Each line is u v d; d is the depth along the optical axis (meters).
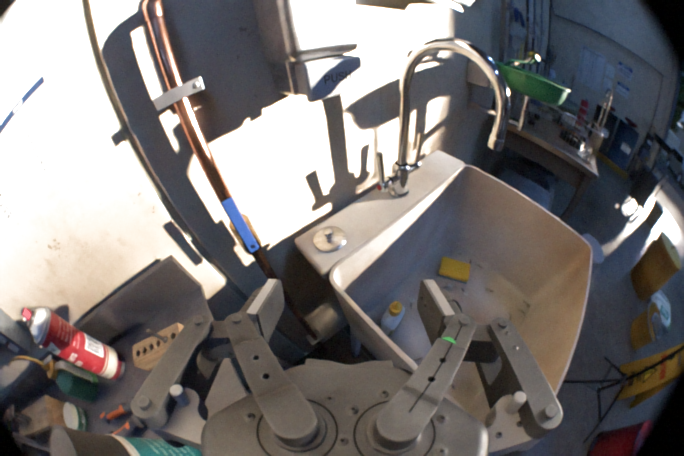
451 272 0.648
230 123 0.282
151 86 0.182
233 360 0.630
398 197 0.513
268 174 0.371
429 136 0.631
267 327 0.102
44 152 0.103
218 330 0.085
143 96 0.182
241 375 0.735
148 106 0.193
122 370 0.220
